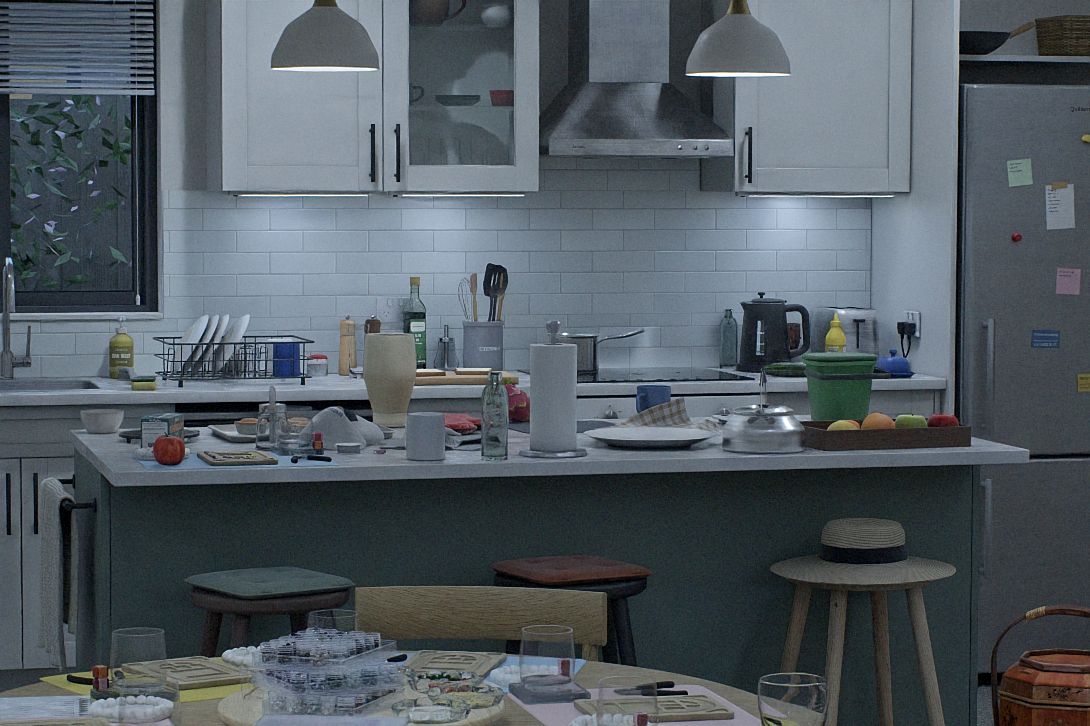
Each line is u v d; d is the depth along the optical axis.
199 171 8.228
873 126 8.423
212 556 5.913
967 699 6.388
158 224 8.272
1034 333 8.183
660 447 6.097
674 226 8.609
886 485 6.301
